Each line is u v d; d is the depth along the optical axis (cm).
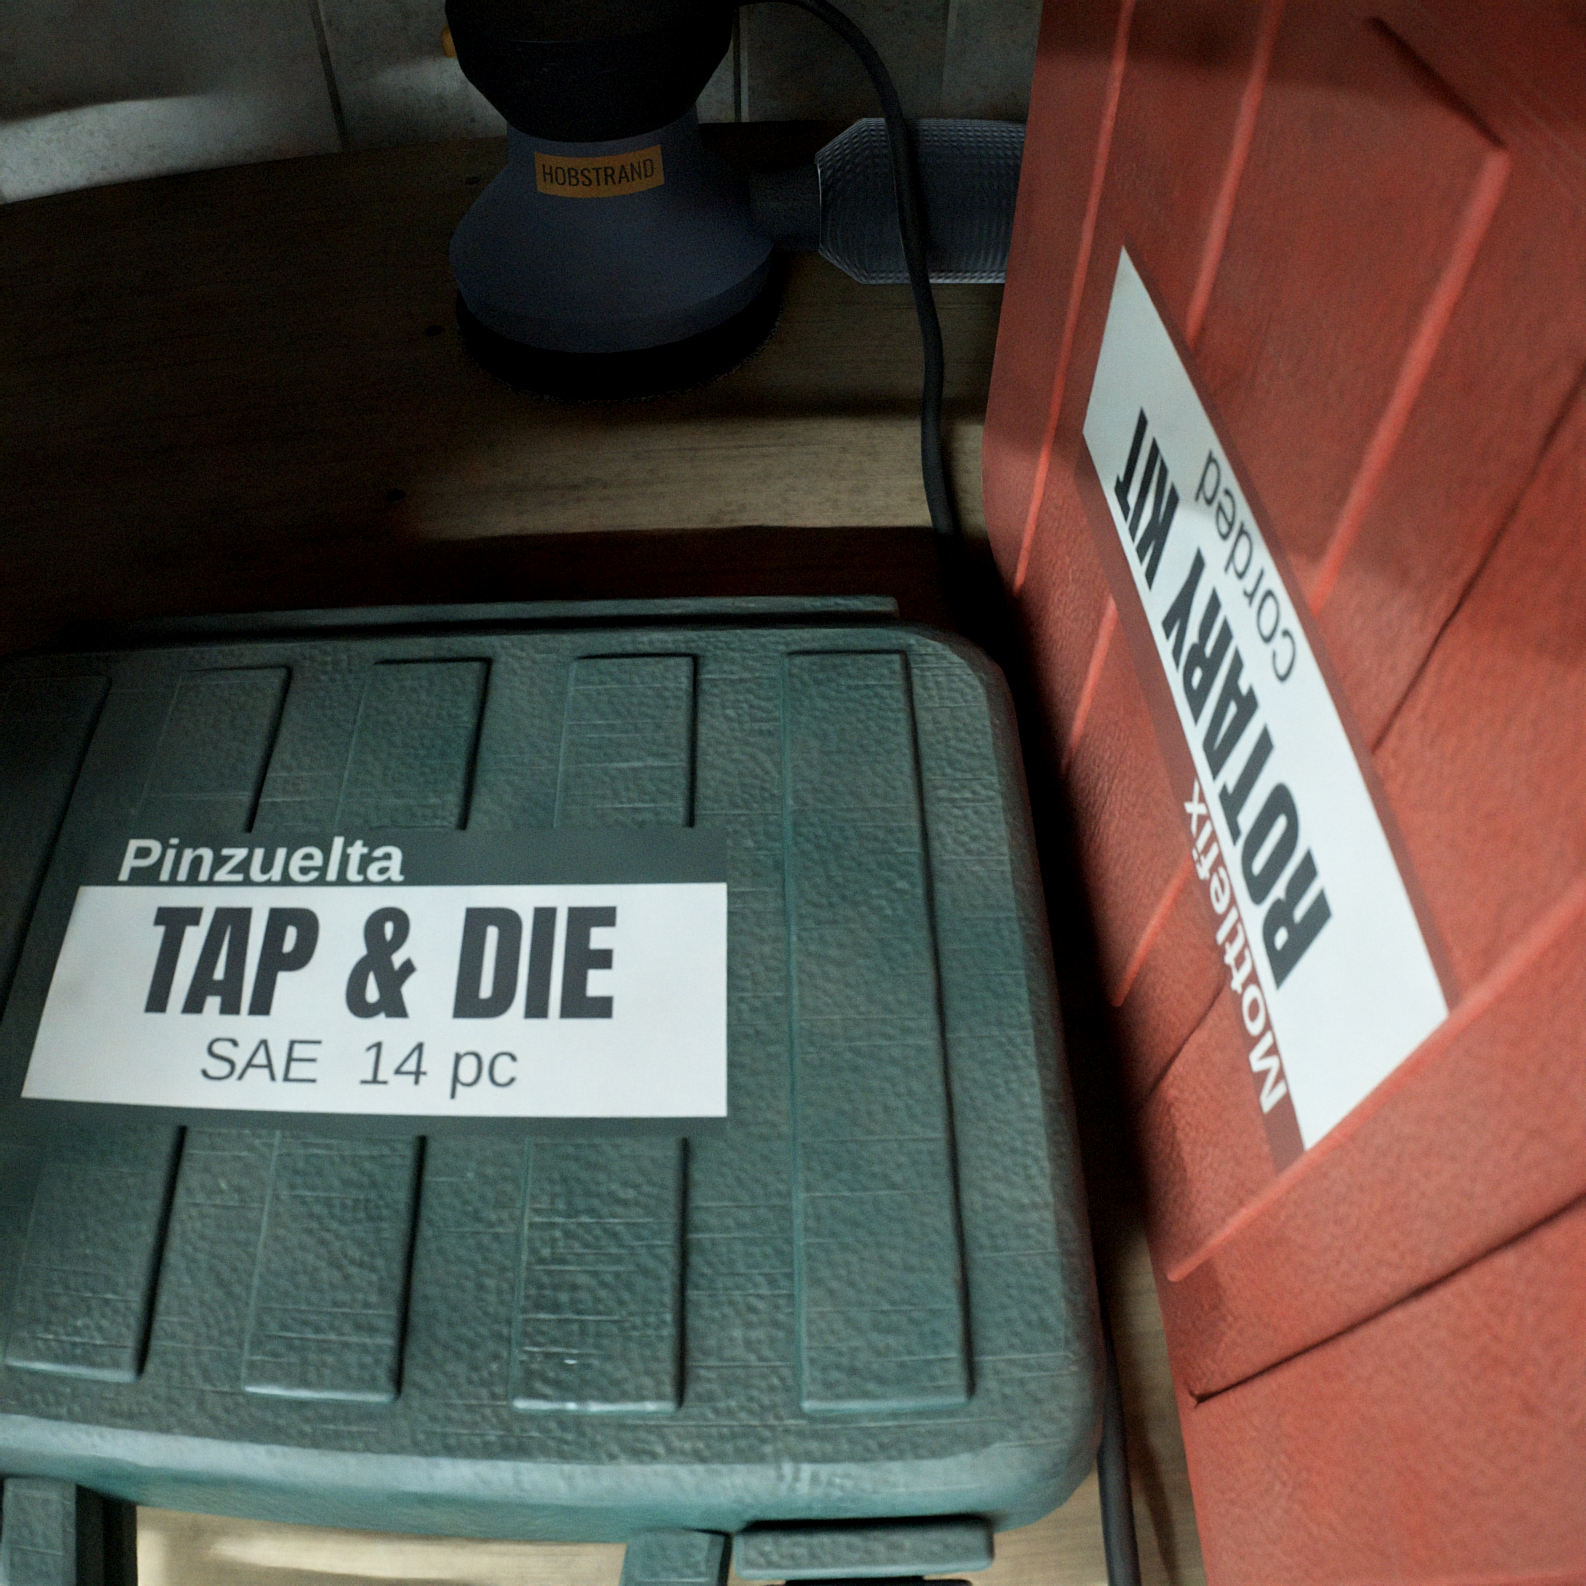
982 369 43.2
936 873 23.0
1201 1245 20.4
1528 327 10.5
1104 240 22.8
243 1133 20.0
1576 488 9.8
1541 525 10.4
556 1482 17.0
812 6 38.3
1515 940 11.3
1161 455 20.3
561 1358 17.8
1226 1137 19.2
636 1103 20.2
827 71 56.7
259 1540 22.0
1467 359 11.6
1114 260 22.4
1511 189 10.4
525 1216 19.1
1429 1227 13.2
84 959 21.6
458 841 23.1
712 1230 19.2
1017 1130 20.1
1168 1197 22.0
